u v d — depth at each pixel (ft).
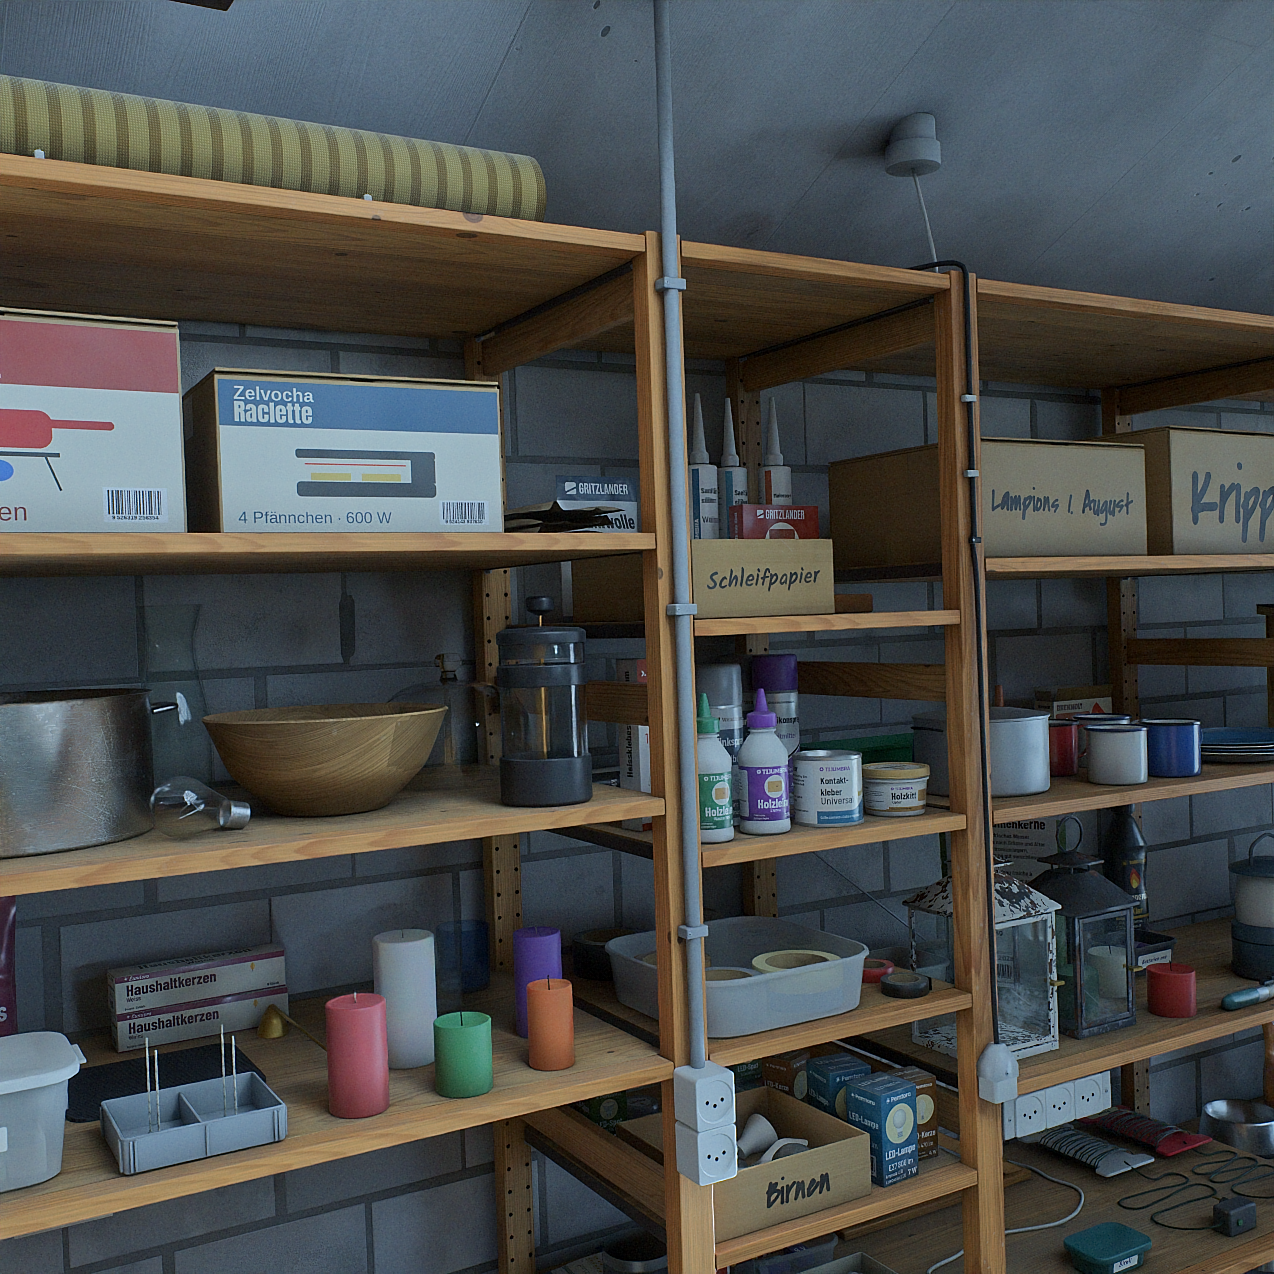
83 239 4.387
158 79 4.603
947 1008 5.492
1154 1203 7.075
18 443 3.891
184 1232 5.634
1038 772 6.027
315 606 5.917
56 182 3.824
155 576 5.579
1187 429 6.517
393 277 5.010
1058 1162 7.639
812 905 7.292
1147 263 7.349
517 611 6.409
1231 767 6.739
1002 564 5.651
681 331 4.853
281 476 4.283
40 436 3.923
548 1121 5.848
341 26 4.592
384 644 6.075
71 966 5.413
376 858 6.055
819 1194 5.242
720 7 4.935
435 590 6.199
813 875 7.292
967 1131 5.620
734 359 6.847
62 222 4.198
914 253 6.700
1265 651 7.477
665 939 4.858
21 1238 5.319
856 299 5.639
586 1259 6.344
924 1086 5.691
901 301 5.705
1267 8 5.690
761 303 5.650
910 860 7.637
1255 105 6.289
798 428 7.245
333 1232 5.953
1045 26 5.453
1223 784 6.370
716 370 6.983
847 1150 5.312
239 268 4.809
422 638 6.167
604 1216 6.639
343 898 5.977
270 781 4.526
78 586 5.430
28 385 3.906
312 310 5.491
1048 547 5.970
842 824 5.339
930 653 7.715
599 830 5.490
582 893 6.580
